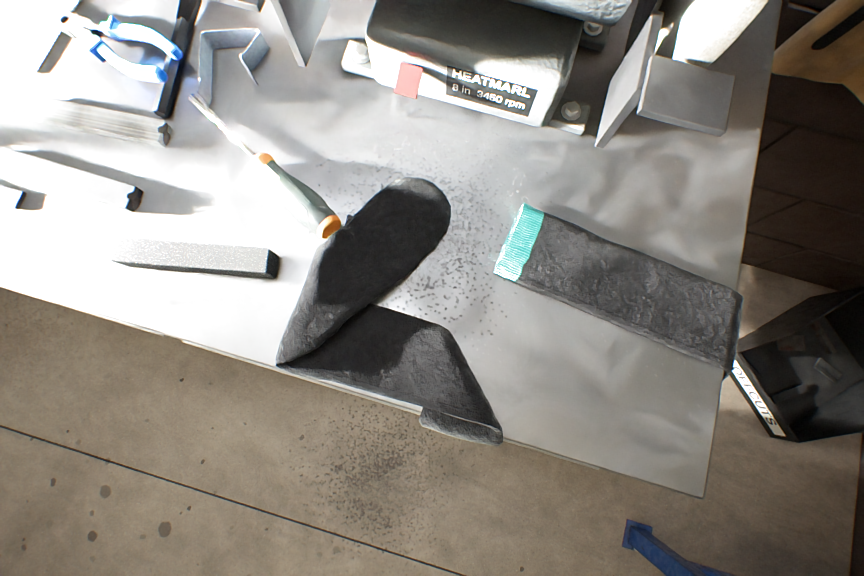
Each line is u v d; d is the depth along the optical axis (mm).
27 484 1189
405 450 1220
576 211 411
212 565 1155
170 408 1234
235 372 1257
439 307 391
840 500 1210
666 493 1207
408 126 427
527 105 392
